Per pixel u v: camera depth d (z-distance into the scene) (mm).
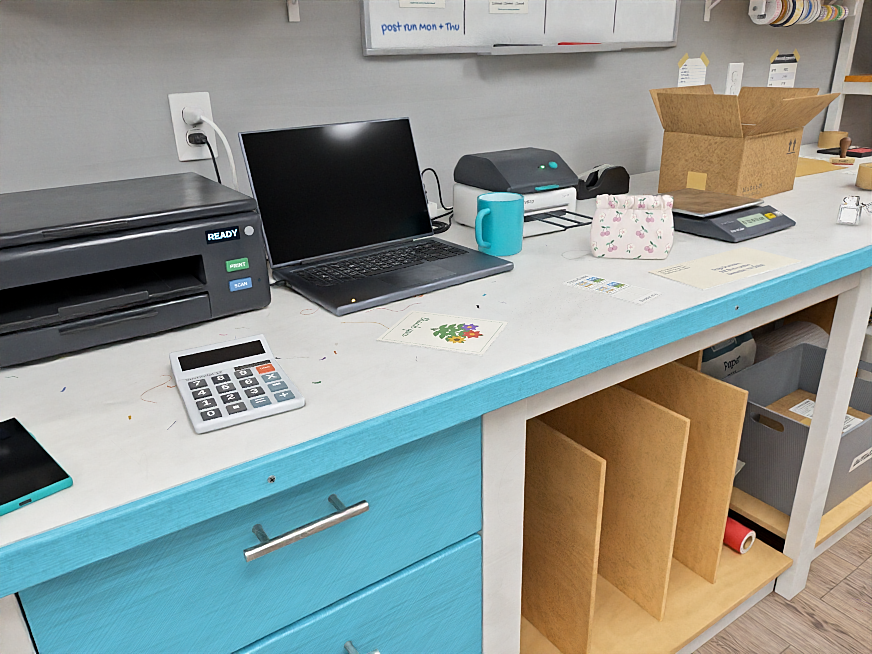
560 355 776
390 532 772
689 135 1514
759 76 2063
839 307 1325
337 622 767
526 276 1049
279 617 717
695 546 1497
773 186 1546
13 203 896
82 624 592
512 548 912
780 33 2056
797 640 1479
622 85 1745
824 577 1651
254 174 1046
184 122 1168
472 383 718
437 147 1483
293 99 1269
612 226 1105
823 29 2179
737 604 1439
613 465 1394
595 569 1182
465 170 1293
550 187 1223
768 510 1712
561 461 1181
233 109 1213
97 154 1112
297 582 716
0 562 487
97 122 1098
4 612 550
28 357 774
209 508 571
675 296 947
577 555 1207
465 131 1512
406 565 803
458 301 952
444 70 1434
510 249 1146
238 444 615
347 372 749
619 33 1664
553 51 1497
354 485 720
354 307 913
